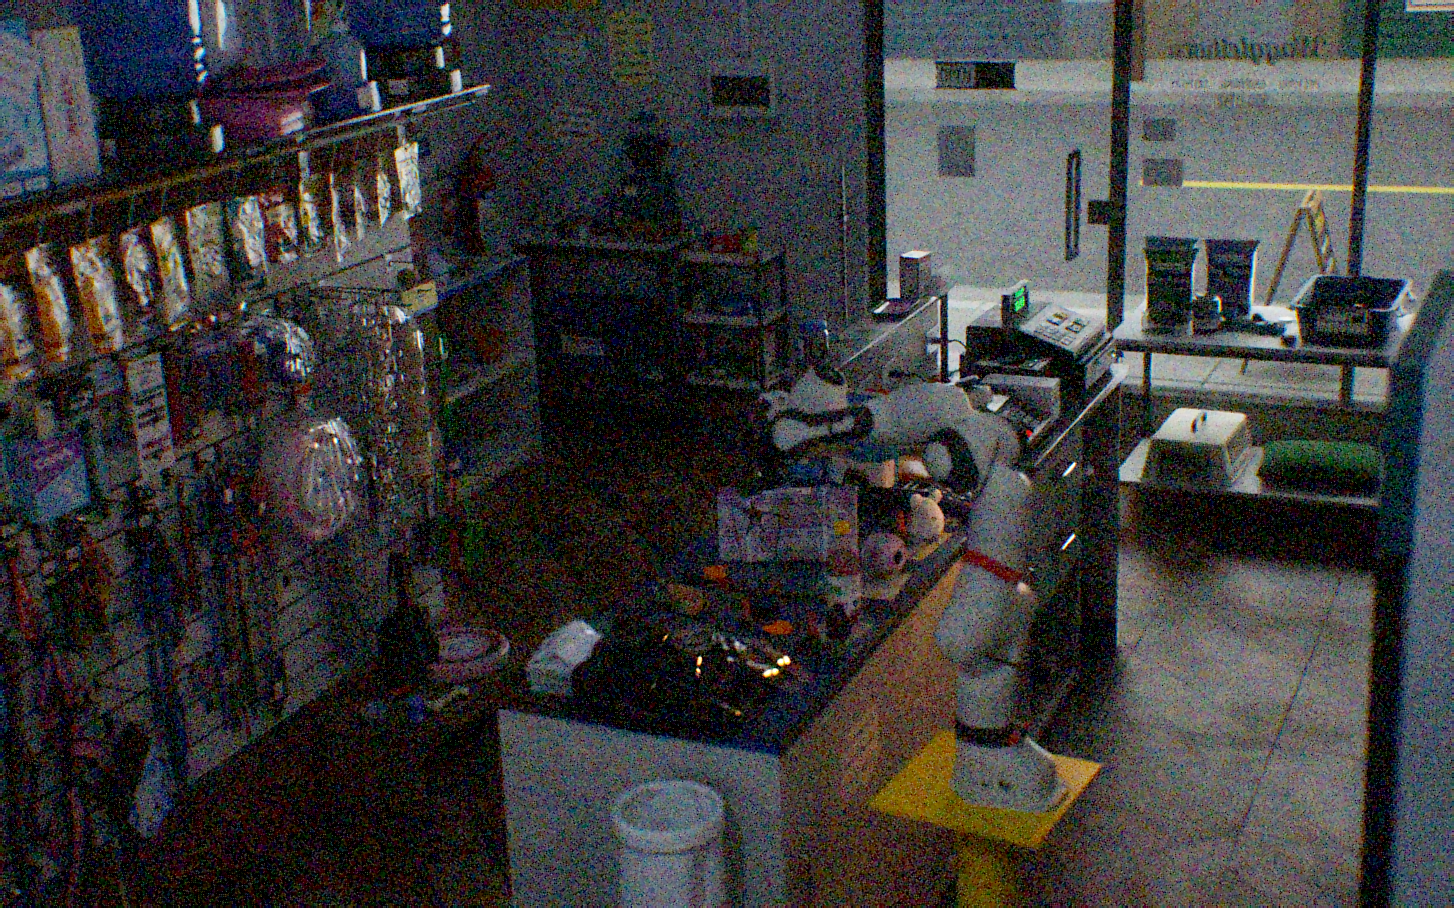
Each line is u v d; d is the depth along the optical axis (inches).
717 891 139.99
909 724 169.00
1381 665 107.68
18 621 162.48
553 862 152.68
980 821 141.76
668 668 145.23
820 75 309.98
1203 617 249.82
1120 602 255.41
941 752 152.19
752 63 311.00
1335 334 265.98
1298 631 244.70
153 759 178.70
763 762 141.74
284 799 205.07
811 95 311.00
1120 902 186.66
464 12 320.54
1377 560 106.07
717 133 320.34
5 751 162.46
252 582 193.28
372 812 208.99
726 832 144.94
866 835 161.03
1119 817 201.94
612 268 336.03
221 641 190.60
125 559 177.32
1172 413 302.91
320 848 202.80
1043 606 223.78
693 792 143.46
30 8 268.58
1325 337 267.41
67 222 169.63
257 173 191.83
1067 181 298.59
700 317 318.90
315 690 205.32
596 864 150.95
